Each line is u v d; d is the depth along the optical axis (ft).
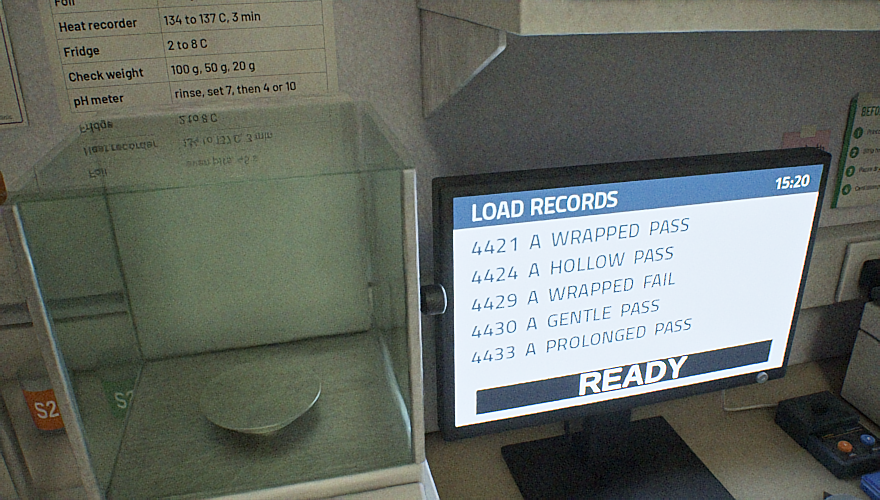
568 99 2.396
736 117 2.603
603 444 2.500
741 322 2.300
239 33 2.024
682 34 2.412
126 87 1.998
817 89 2.652
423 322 2.422
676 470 2.491
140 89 2.010
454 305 1.980
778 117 2.654
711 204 2.077
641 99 2.469
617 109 2.460
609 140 2.500
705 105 2.548
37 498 1.622
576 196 1.944
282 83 2.113
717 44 2.463
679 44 2.424
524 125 2.392
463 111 2.315
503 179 1.889
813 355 3.237
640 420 2.775
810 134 2.711
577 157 2.493
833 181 2.853
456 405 2.120
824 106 2.692
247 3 1.997
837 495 2.275
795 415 2.664
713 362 2.335
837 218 2.939
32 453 1.867
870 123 2.773
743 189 2.087
